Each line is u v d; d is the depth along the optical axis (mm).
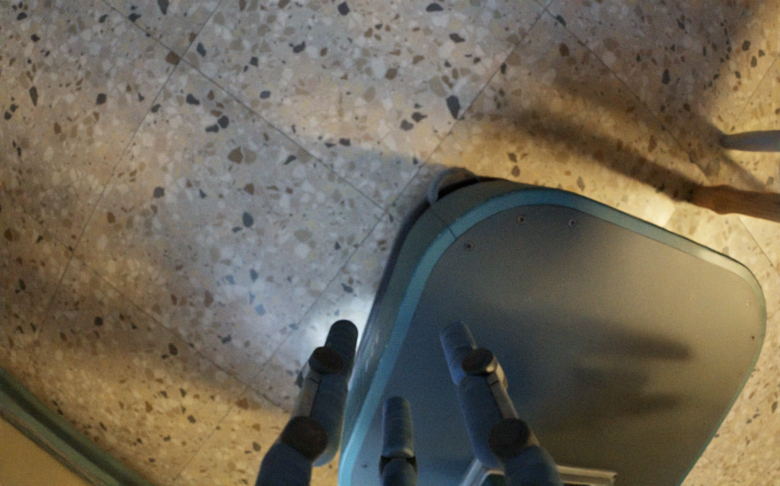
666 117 529
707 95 521
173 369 608
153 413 627
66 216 557
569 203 295
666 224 561
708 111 526
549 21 504
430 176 547
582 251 302
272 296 582
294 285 578
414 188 551
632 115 529
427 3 501
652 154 540
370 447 337
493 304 310
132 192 551
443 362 320
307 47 513
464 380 141
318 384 135
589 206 295
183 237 564
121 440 642
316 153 541
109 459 640
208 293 581
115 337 598
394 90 525
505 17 504
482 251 301
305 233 563
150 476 659
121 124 531
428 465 342
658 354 321
